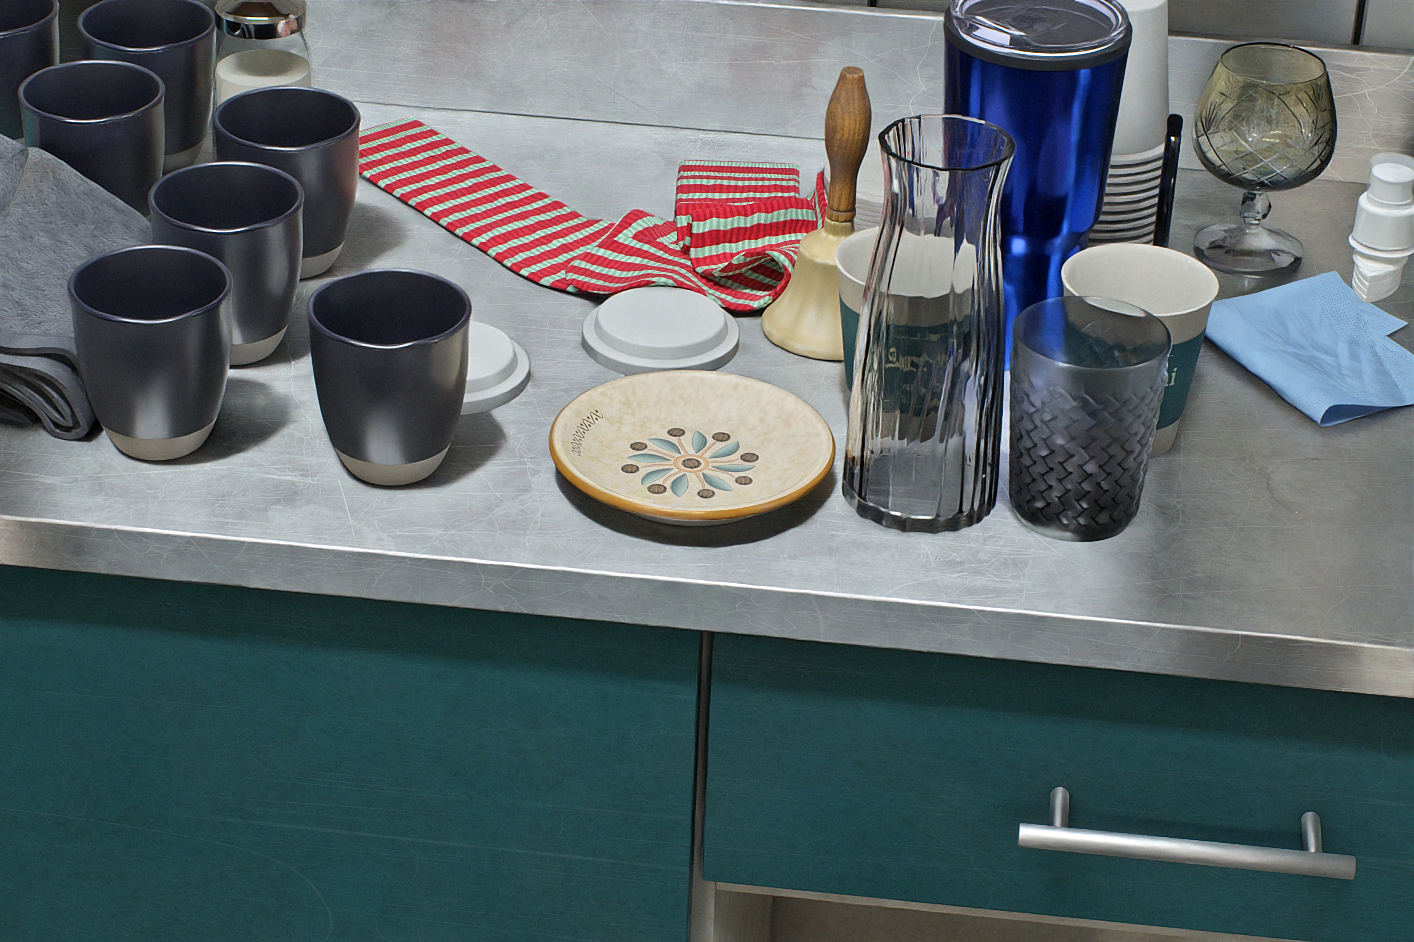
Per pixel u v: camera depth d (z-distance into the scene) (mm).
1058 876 1647
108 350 1600
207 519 1602
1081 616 1553
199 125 1931
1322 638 1544
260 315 1715
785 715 1616
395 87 2040
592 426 1667
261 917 1725
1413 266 1897
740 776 1639
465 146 1996
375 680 1636
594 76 2019
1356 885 1628
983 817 1634
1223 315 1791
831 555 1593
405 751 1657
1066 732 1601
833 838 1652
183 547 1594
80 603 1633
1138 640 1555
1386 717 1574
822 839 1653
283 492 1627
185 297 1666
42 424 1678
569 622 1603
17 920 1747
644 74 2015
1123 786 1614
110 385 1613
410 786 1668
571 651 1612
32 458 1648
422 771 1662
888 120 2011
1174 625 1549
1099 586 1577
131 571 1606
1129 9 1790
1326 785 1599
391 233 1887
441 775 1662
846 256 1686
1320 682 1555
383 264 1852
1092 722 1596
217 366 1626
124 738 1674
